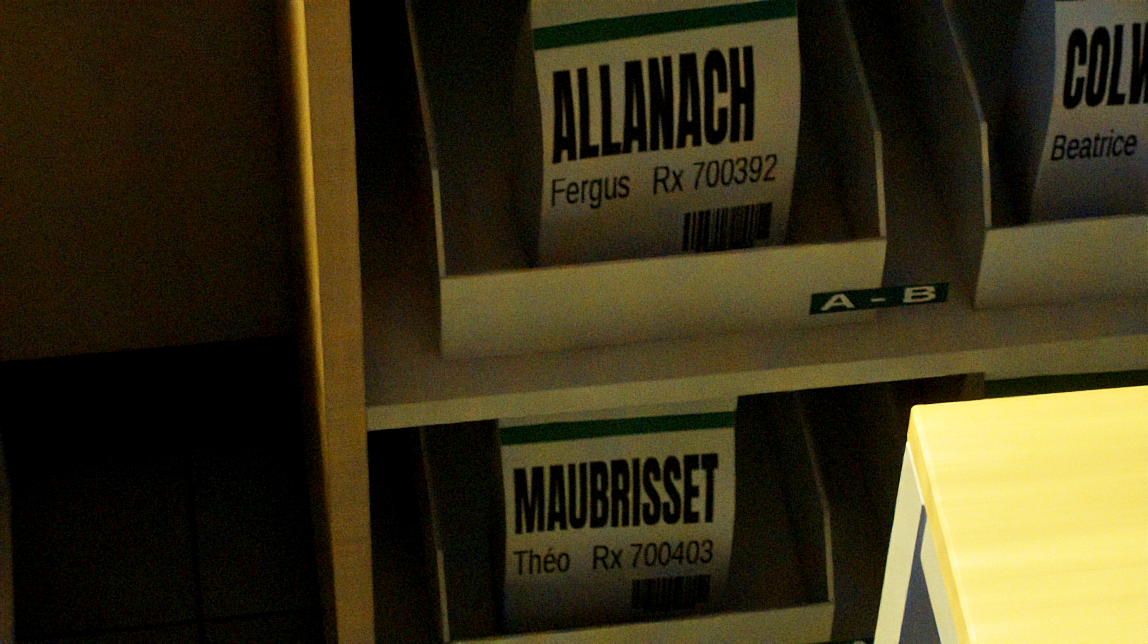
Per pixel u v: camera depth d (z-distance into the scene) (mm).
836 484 1927
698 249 1619
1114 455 985
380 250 1635
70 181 1888
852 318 1609
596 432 1749
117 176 1891
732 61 1540
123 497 2057
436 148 1678
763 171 1585
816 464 1808
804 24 1714
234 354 2020
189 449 2084
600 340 1593
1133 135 1603
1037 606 946
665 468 1763
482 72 1716
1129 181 1626
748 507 1908
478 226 1642
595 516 1776
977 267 1600
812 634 1812
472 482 1915
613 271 1556
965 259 1624
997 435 989
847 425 1957
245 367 2031
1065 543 962
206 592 2009
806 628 1807
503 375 1583
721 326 1599
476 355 1588
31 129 1852
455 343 1579
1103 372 1779
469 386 1578
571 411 1739
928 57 1665
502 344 1585
